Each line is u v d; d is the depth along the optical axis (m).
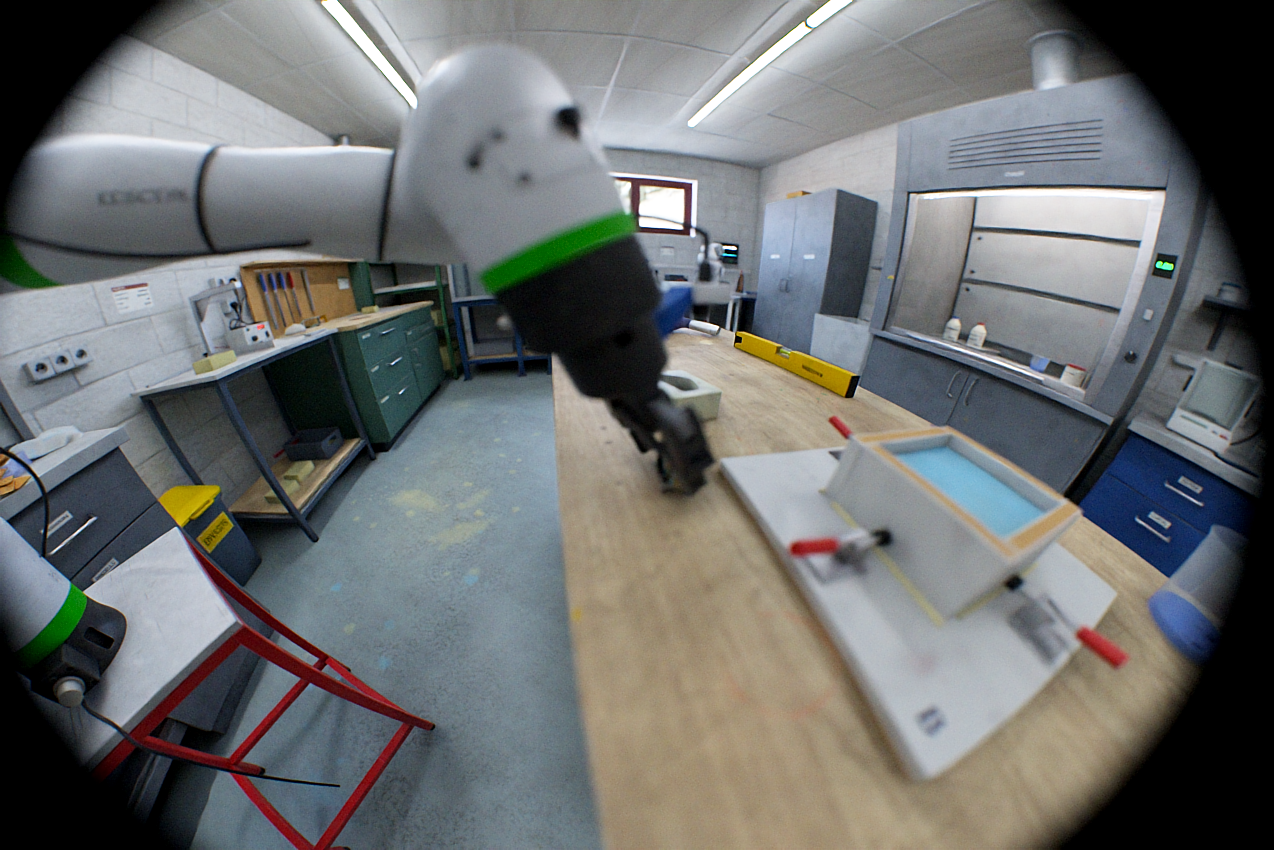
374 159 0.157
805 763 0.089
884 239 1.772
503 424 2.190
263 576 0.888
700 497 0.287
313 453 1.380
